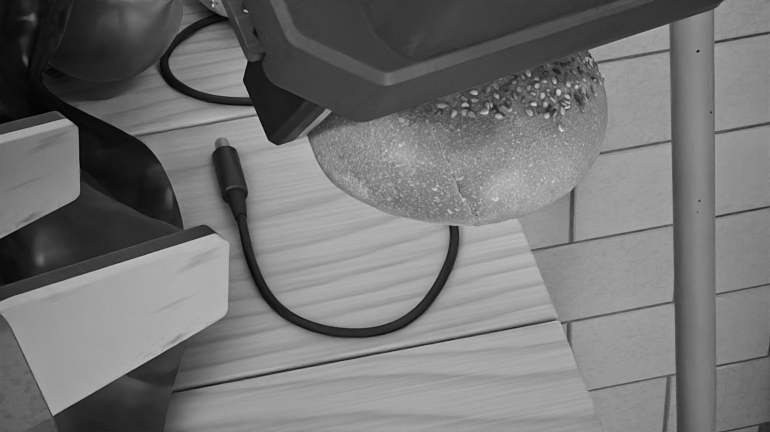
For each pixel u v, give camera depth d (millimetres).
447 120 464
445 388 691
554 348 703
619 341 1428
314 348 707
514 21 412
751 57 1276
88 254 678
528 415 681
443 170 463
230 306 724
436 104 465
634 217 1348
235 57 830
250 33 425
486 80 437
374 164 467
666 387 1475
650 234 1362
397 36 405
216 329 716
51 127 444
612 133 1293
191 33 841
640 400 1477
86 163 769
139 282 404
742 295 1424
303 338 711
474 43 415
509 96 467
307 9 409
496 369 697
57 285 392
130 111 807
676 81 1084
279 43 413
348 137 472
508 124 464
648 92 1276
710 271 1143
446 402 687
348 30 410
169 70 820
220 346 710
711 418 1195
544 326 711
